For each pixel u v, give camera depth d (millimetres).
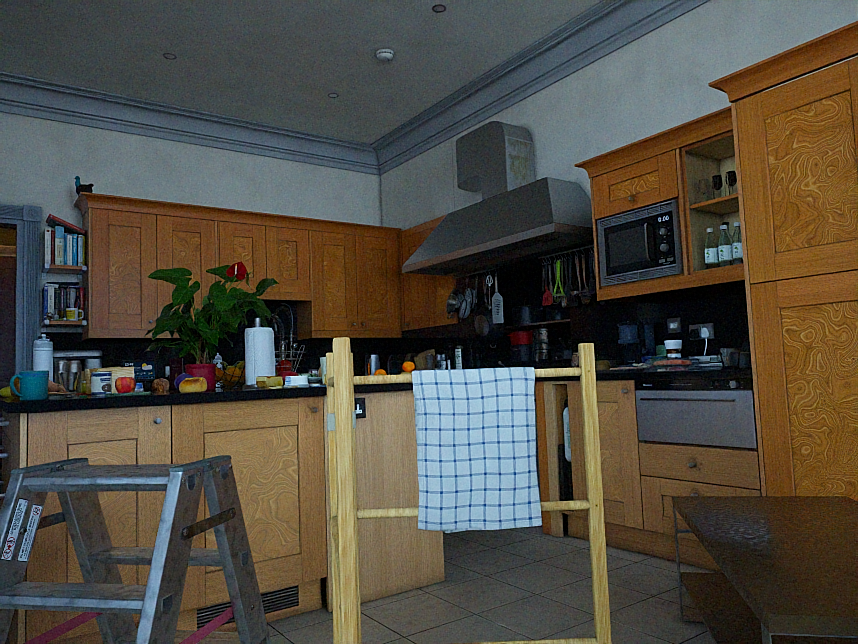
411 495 2877
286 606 2572
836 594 1373
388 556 2783
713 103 3629
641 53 4027
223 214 5279
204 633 1448
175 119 5413
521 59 4663
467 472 1339
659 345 3717
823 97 2514
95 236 4727
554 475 3647
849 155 2442
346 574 804
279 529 2522
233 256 5319
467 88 5119
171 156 5427
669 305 3819
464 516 1335
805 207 2569
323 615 2575
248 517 2456
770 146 2685
